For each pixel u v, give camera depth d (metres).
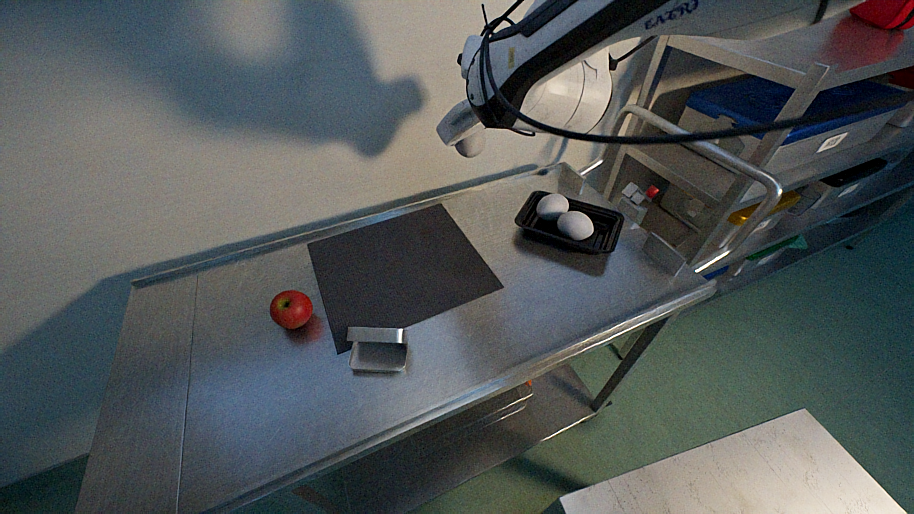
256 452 0.500
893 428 1.255
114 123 0.607
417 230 0.819
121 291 0.815
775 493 0.458
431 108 0.824
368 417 0.531
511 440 1.098
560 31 0.303
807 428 0.512
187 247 0.809
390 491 1.010
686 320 1.581
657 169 1.018
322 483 1.164
